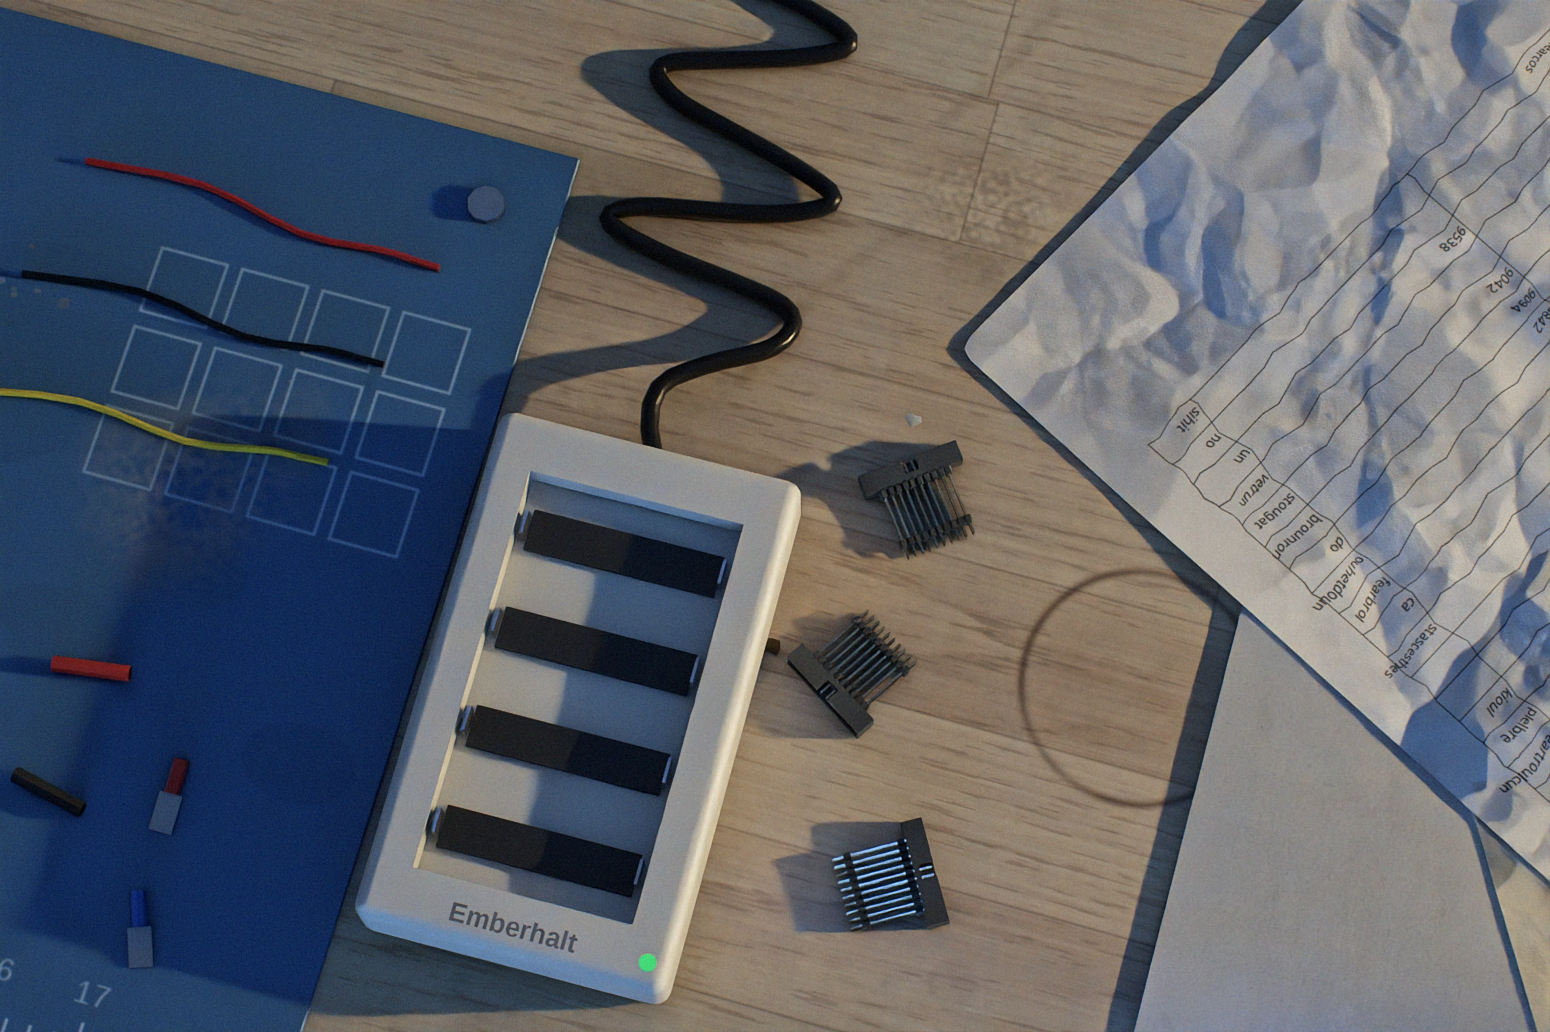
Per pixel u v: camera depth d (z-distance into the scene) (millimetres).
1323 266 949
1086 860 908
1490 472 932
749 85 969
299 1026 896
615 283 953
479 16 975
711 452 939
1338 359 942
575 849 894
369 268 953
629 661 908
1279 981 897
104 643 924
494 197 955
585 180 961
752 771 915
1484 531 928
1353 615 922
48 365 946
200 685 921
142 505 935
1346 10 970
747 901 906
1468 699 916
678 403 943
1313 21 969
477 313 949
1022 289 950
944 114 966
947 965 901
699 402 943
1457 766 911
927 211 958
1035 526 933
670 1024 897
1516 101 961
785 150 959
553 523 918
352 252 954
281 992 898
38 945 902
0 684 921
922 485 932
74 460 938
